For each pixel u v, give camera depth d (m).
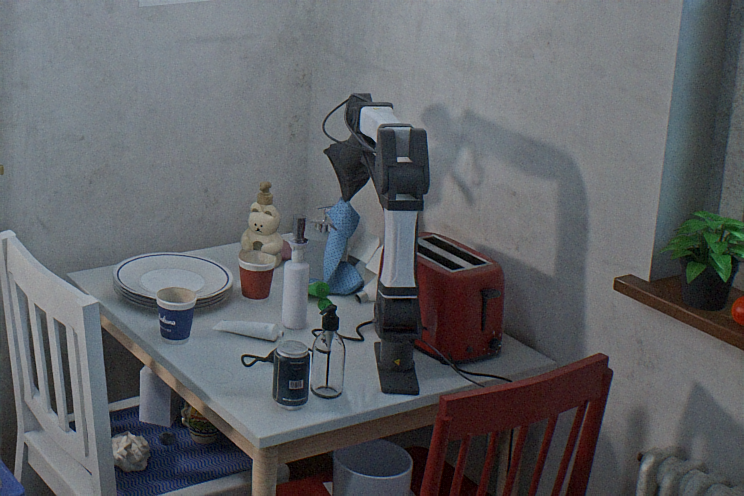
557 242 2.590
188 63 3.126
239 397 2.450
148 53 3.073
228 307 2.836
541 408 2.241
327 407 2.414
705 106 2.356
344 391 2.474
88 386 2.475
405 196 2.517
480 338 2.573
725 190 2.343
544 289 2.634
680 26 2.283
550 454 2.662
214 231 3.267
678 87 2.315
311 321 2.770
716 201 2.387
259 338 2.691
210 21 3.126
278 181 3.317
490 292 2.530
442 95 2.854
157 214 3.183
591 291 2.522
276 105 3.262
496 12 2.681
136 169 3.129
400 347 2.512
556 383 2.247
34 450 2.827
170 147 3.157
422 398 2.457
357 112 2.720
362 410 2.404
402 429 2.510
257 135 3.258
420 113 2.926
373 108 2.688
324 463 3.179
